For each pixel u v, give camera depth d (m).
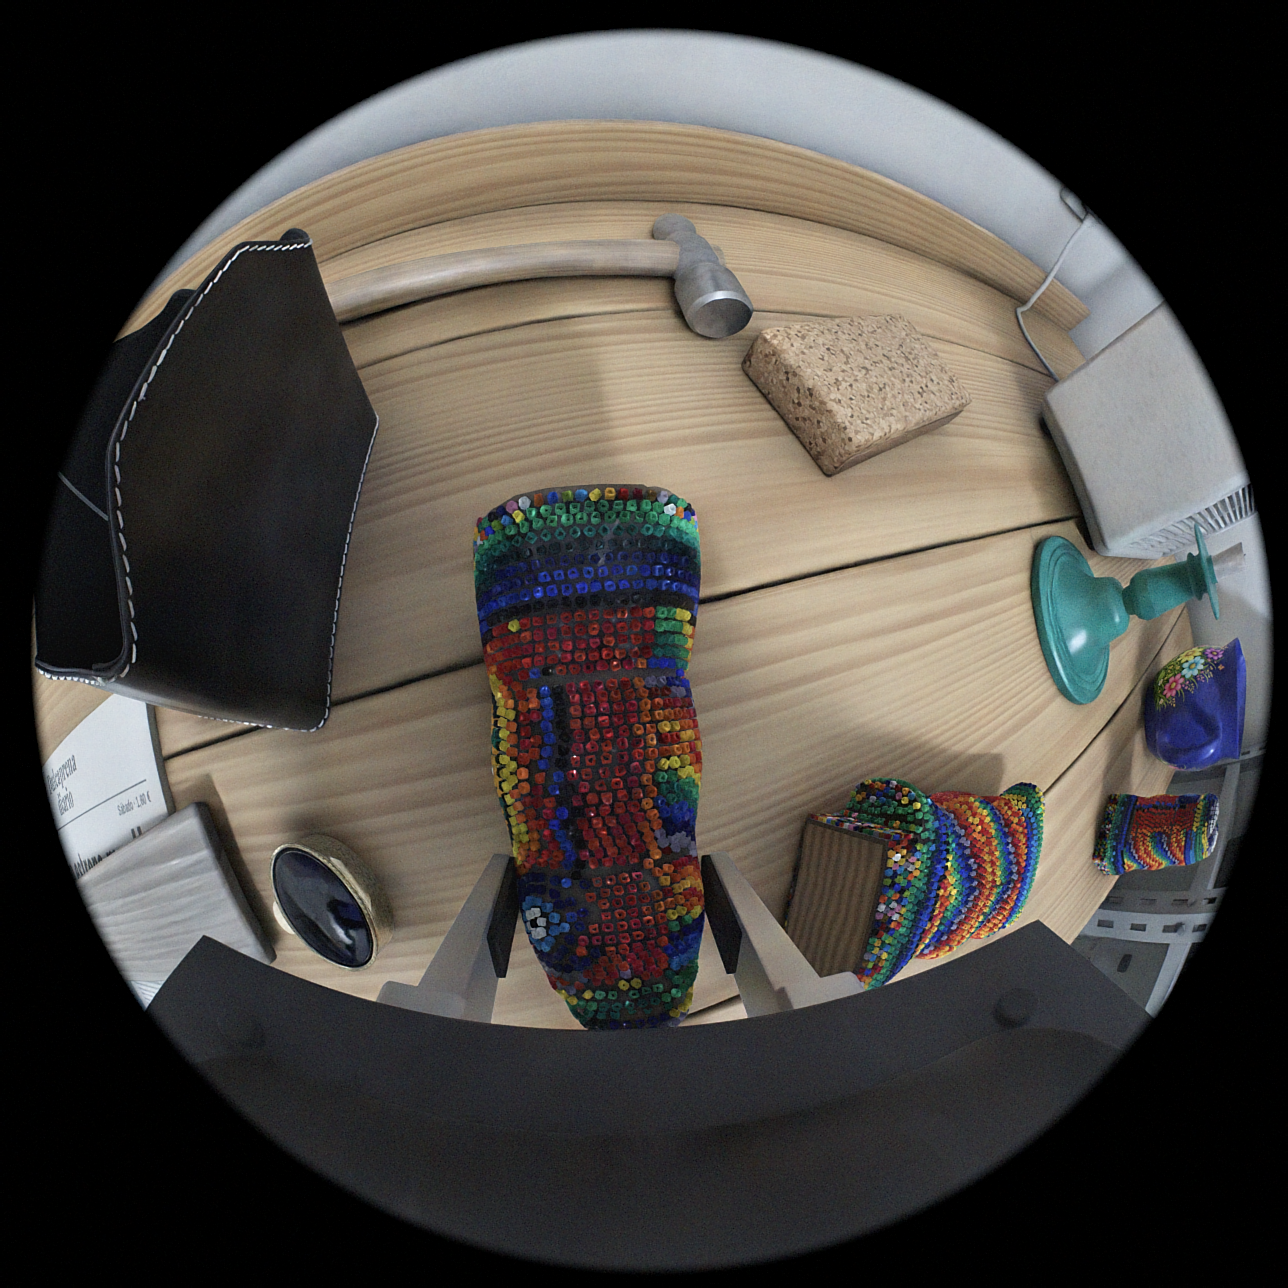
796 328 0.168
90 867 0.073
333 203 0.122
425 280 0.152
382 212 0.151
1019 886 0.131
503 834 0.143
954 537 0.202
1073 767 0.201
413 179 0.136
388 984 0.053
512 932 0.093
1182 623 0.300
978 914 0.125
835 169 0.183
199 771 0.119
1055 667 0.198
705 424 0.182
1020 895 0.132
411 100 0.076
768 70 0.097
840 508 0.188
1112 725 0.217
